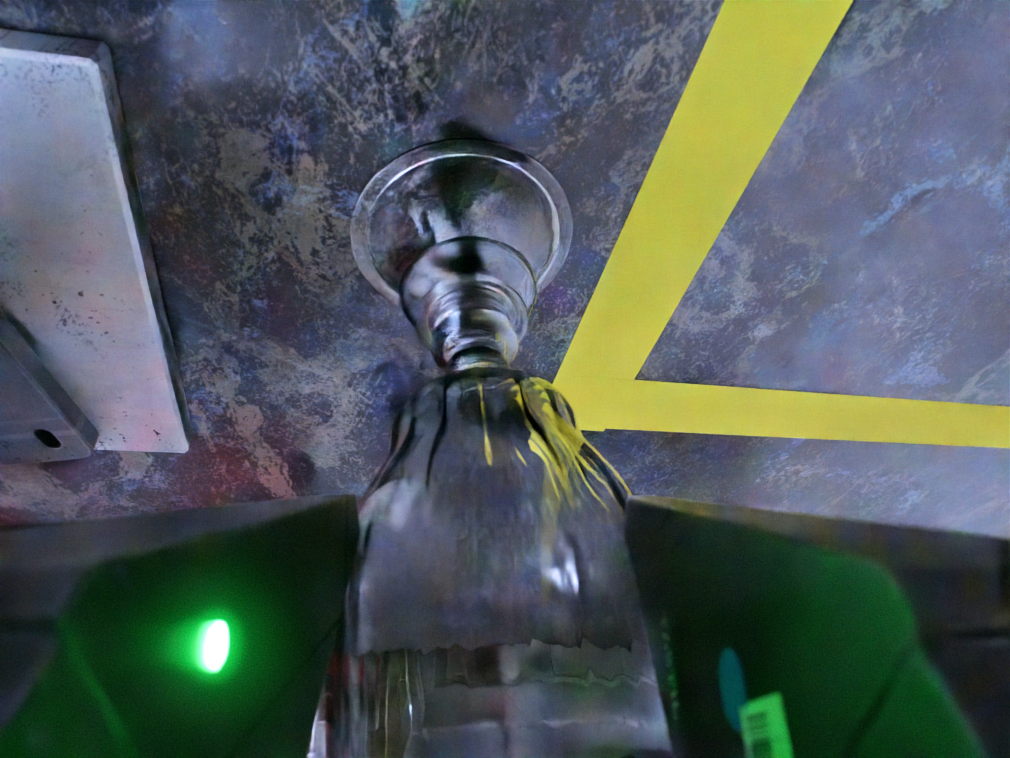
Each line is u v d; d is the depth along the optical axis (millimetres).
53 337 244
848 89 216
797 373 332
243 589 73
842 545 56
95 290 229
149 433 292
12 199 199
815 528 70
